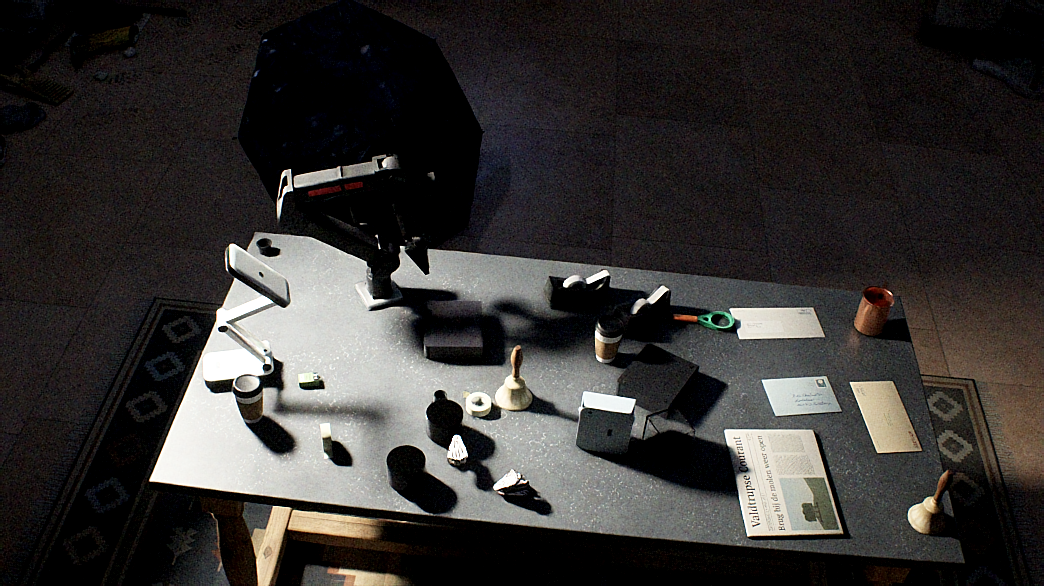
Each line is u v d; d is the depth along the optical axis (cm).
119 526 301.8
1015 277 412.0
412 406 239.2
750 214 432.5
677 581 299.2
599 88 500.4
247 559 249.5
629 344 257.9
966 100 516.1
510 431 235.2
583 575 299.3
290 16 539.7
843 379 252.6
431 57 407.2
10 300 371.0
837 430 240.2
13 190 419.5
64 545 295.4
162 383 345.0
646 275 277.5
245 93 481.7
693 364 248.1
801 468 230.3
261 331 254.4
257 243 274.3
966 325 388.7
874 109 502.5
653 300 262.7
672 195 439.2
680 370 246.4
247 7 545.5
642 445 234.2
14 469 314.9
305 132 364.4
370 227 256.0
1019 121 504.7
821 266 409.9
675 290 273.7
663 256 409.0
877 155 472.0
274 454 226.5
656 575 289.4
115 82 484.7
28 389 339.8
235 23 531.8
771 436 236.9
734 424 240.1
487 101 486.1
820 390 249.2
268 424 232.7
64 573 288.4
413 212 247.0
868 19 576.3
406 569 297.6
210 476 221.0
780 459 231.9
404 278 271.5
